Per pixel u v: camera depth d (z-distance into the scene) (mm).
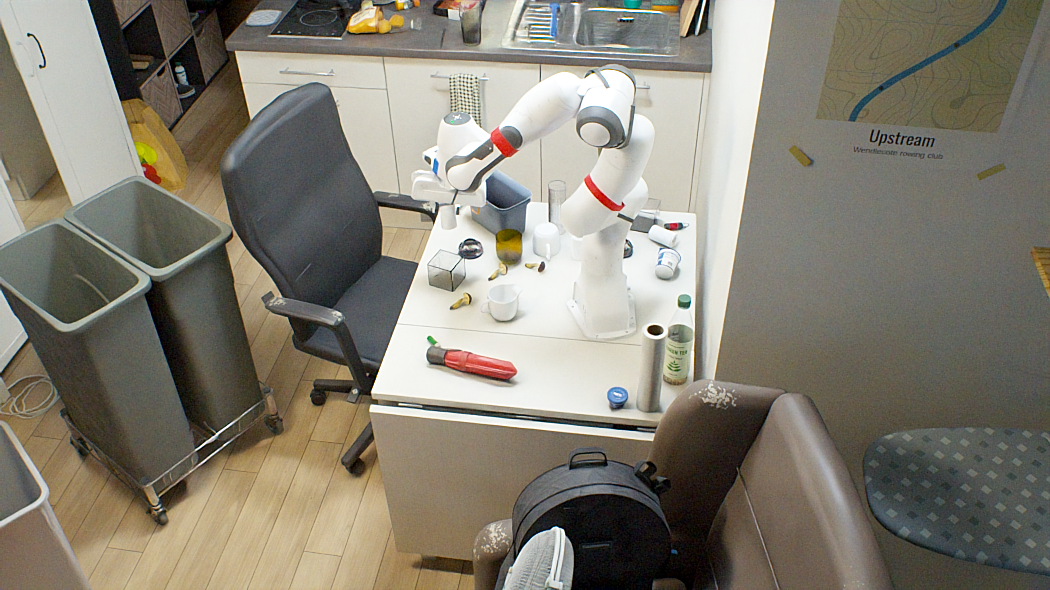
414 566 2814
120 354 2535
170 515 2978
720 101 2734
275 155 2671
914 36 1554
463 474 2457
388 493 2567
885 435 2191
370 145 3793
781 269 1922
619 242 2402
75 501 3027
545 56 3389
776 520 1823
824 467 1718
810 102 1667
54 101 3513
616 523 1943
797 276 1927
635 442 2265
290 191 2733
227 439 3217
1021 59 1549
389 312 2955
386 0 3753
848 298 1943
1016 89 1585
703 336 2635
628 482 1961
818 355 2060
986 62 1563
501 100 3561
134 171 4121
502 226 2763
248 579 2792
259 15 3705
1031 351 1956
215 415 2966
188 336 2724
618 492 1925
